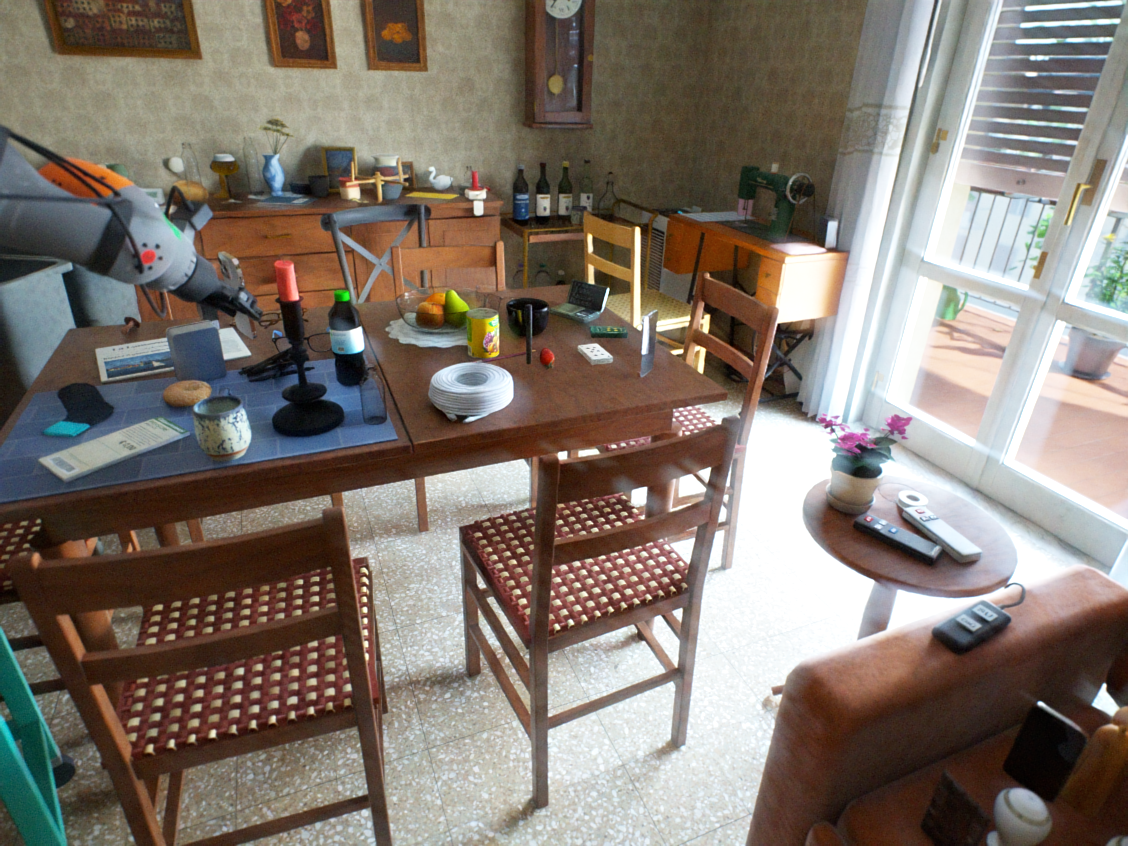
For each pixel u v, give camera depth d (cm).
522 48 326.0
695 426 201.6
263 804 142.3
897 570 130.4
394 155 298.9
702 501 126.8
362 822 139.5
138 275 90.5
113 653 90.4
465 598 161.5
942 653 103.2
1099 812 97.0
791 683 101.0
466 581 159.1
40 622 84.0
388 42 302.7
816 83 293.7
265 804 142.3
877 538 138.6
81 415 129.0
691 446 115.1
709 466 120.1
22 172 76.7
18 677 130.0
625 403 143.3
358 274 295.9
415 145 326.1
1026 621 109.9
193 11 271.0
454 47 314.5
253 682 113.9
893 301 283.3
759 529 234.0
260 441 123.8
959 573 130.1
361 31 297.7
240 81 288.5
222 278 205.7
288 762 151.0
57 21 257.1
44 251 81.3
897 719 96.7
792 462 275.4
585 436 147.5
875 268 279.4
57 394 137.3
